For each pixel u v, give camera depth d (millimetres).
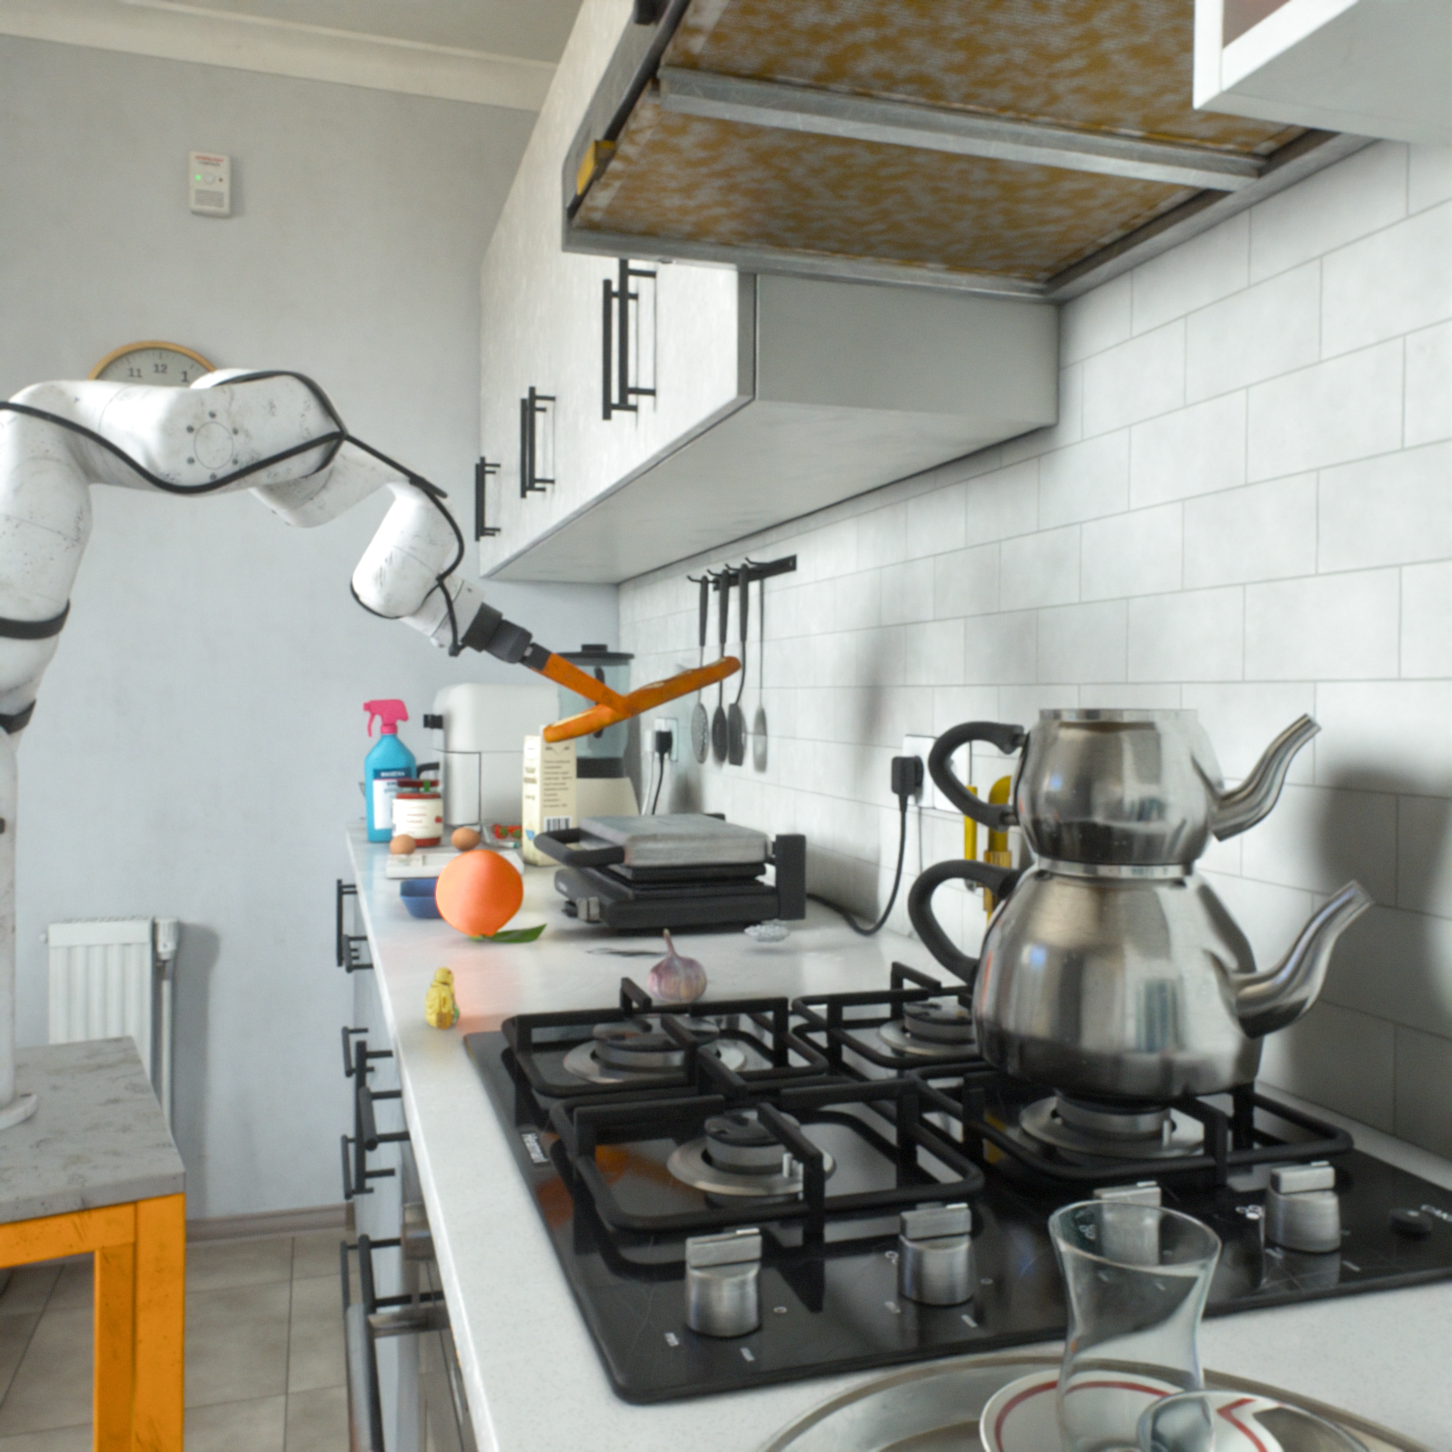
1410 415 853
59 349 2721
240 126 2819
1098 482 1190
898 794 1525
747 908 1581
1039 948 807
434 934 1564
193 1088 2817
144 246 2766
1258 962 988
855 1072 979
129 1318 1221
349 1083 2913
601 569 2734
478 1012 1181
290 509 1227
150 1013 2697
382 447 2915
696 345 1279
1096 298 1195
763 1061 1007
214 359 2809
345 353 2889
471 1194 752
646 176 978
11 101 2690
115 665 2760
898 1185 754
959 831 1444
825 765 1823
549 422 2082
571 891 1711
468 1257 668
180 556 2795
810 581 1880
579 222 1070
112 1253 1213
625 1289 620
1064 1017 788
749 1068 988
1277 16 538
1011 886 907
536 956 1436
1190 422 1066
